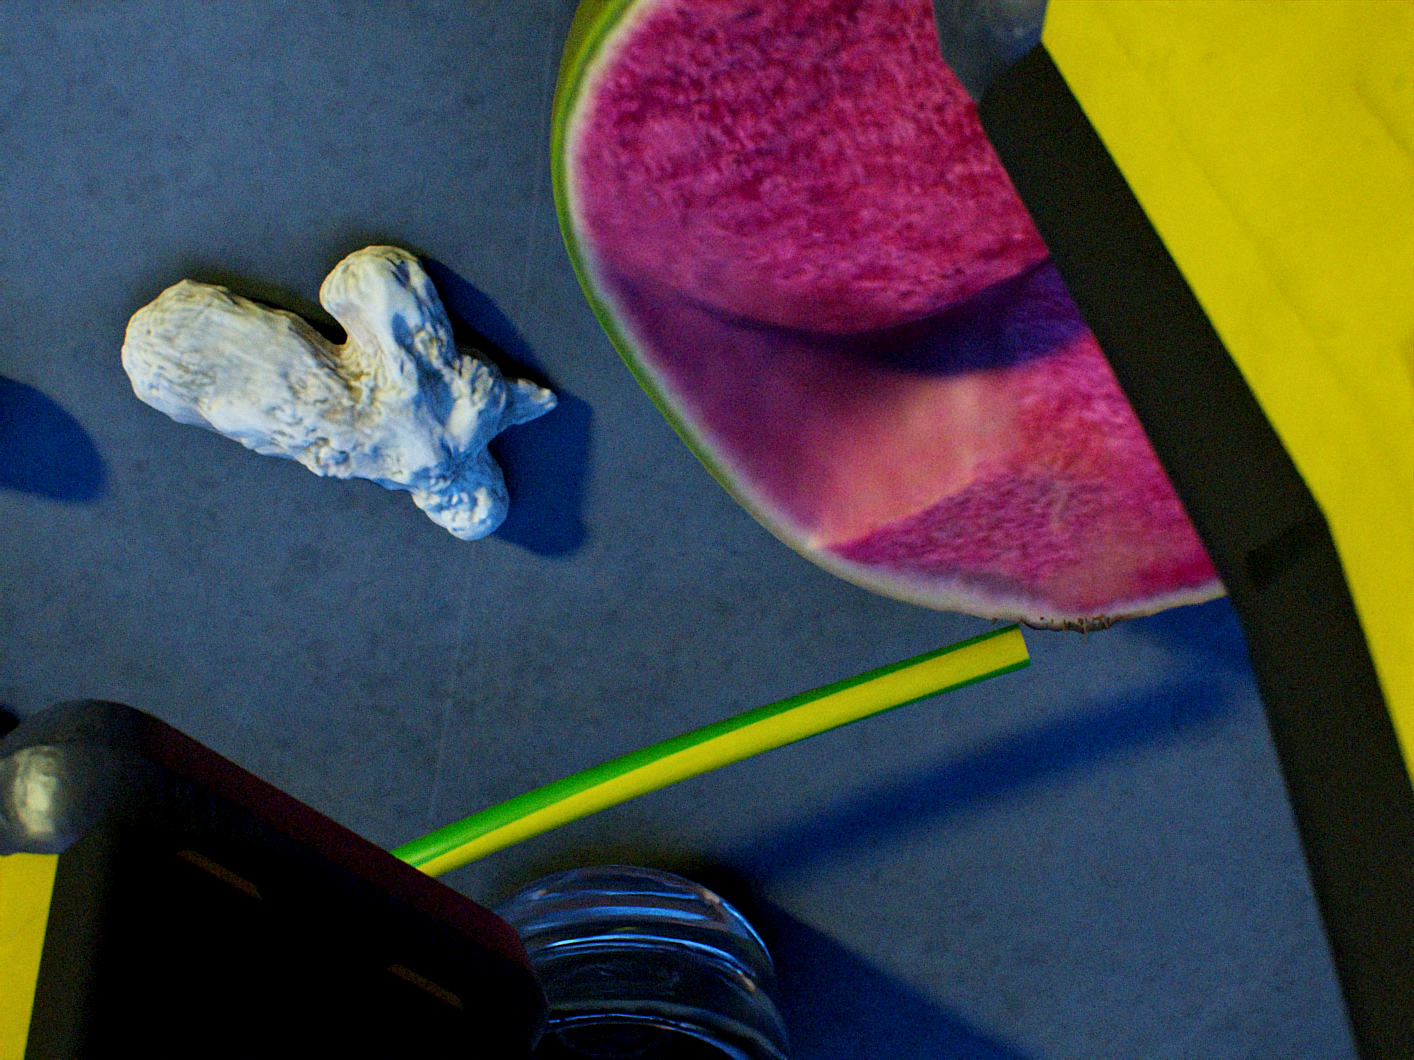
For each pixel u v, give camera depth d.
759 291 0.255
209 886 0.082
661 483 0.320
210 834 0.084
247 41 0.289
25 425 0.312
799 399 0.275
